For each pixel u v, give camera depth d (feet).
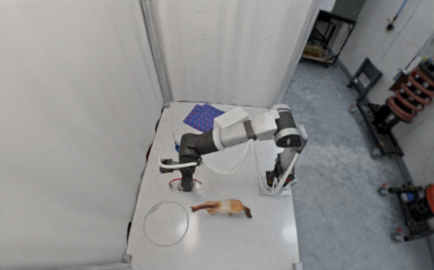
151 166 2.415
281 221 2.075
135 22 1.680
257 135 1.220
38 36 0.636
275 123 1.235
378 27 6.434
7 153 0.553
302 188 4.997
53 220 0.835
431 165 4.203
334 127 6.594
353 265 3.656
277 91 2.921
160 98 2.889
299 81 8.292
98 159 1.341
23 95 0.622
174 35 2.141
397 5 5.088
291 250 1.865
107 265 1.290
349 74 9.053
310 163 5.527
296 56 2.189
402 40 5.223
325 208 4.638
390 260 3.630
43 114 0.764
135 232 1.882
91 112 1.212
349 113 7.224
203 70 2.654
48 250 0.740
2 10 0.411
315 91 7.927
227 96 3.060
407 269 3.405
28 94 0.648
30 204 0.685
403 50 5.257
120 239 1.675
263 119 1.239
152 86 2.465
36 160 0.720
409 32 4.813
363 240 4.044
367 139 6.363
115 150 1.635
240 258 1.805
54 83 0.810
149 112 2.515
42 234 0.724
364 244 3.974
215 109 3.104
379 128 5.984
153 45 2.144
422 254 3.601
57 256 0.800
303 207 4.651
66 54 0.849
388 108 5.044
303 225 4.348
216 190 2.281
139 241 1.827
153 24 1.892
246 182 2.371
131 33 1.627
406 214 3.979
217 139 1.303
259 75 2.651
